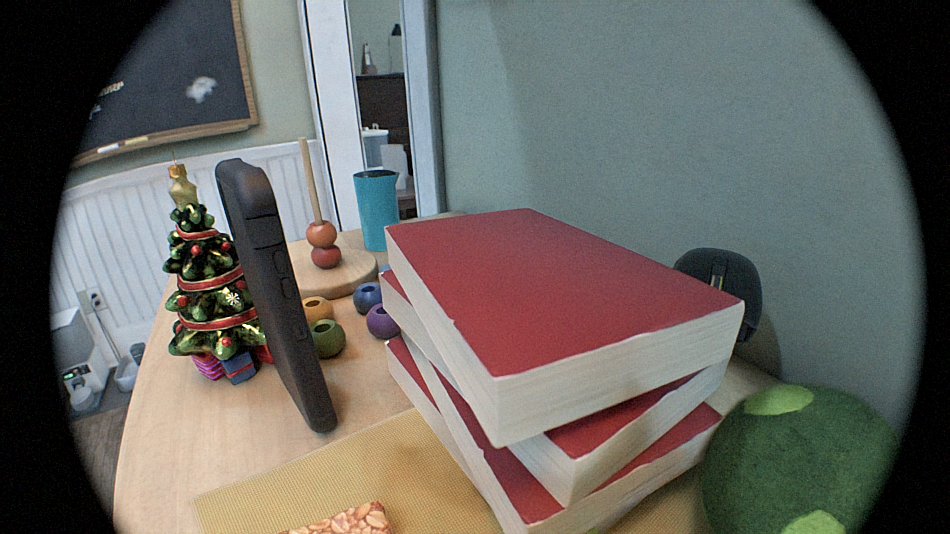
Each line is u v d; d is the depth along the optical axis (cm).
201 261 23.7
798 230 23.4
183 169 22.1
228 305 24.5
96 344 156.9
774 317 26.3
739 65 23.5
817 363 24.2
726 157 26.3
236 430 23.1
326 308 32.7
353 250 45.1
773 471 12.4
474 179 58.8
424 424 23.7
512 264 18.2
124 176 140.2
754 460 13.2
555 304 14.4
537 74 40.7
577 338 12.2
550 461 13.3
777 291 25.7
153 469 20.0
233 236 21.1
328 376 27.9
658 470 15.5
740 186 26.0
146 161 144.2
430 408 22.5
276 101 162.9
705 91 26.1
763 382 26.4
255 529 17.4
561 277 16.7
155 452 21.1
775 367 27.0
